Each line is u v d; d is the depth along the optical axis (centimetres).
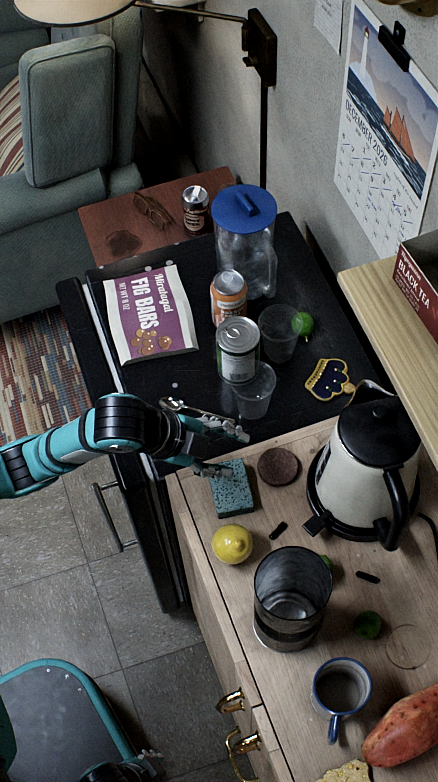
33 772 172.1
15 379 252.9
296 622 106.9
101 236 205.3
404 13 106.2
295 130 165.8
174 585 195.7
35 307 243.5
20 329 262.0
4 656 211.2
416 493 133.0
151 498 150.2
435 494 135.1
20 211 208.5
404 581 127.9
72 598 219.1
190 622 215.3
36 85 180.0
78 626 215.2
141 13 184.2
